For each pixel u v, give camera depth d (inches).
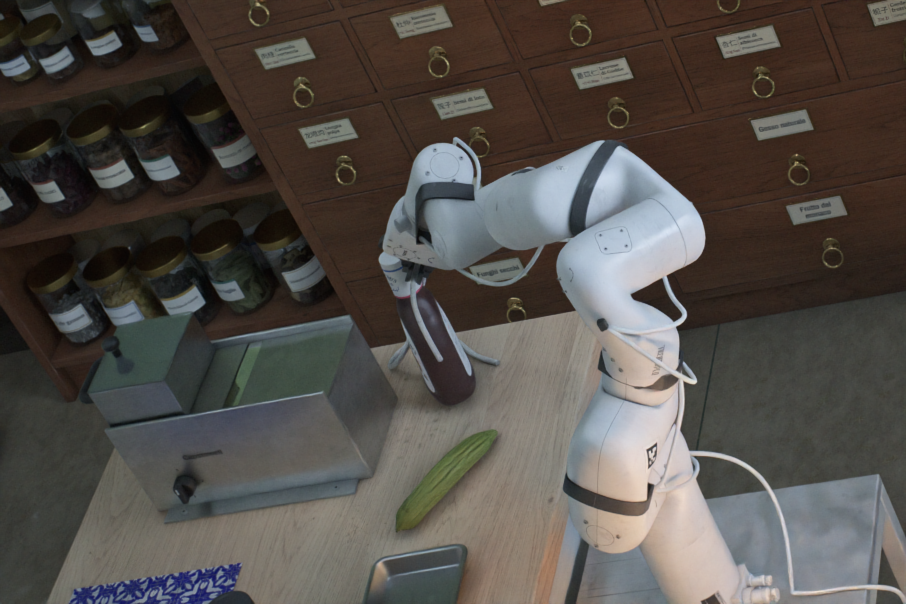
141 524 130.24
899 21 162.01
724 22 164.34
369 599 117.39
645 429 102.53
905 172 170.32
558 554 118.48
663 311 182.84
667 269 101.50
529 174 104.17
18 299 201.01
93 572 128.40
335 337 127.05
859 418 168.88
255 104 174.95
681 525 108.83
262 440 125.68
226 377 127.75
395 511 123.39
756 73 166.46
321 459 125.94
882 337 174.86
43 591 186.74
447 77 170.88
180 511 129.64
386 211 179.73
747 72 166.65
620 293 99.54
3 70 186.46
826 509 117.01
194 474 128.18
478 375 129.97
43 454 201.62
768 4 162.77
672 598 111.78
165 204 190.28
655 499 106.02
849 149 169.64
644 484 102.77
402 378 132.23
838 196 172.40
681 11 164.18
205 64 180.49
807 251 176.21
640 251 100.28
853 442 167.15
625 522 104.32
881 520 116.71
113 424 127.19
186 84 192.06
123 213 191.56
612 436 101.72
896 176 170.67
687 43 165.82
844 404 170.60
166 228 205.03
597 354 128.72
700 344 181.78
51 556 189.95
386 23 168.51
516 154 174.47
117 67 183.67
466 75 170.52
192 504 129.76
